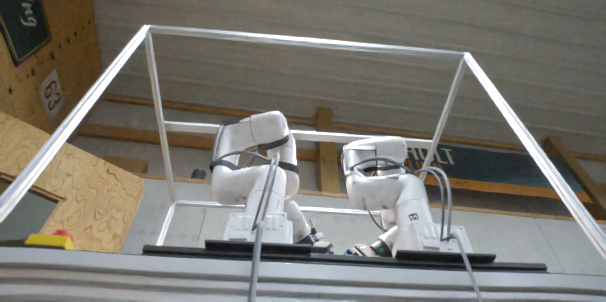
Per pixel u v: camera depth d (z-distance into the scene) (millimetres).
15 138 1960
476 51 3485
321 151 3301
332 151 3324
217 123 3660
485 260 693
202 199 2655
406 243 731
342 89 3726
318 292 613
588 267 2704
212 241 654
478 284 639
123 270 601
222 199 890
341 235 2596
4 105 2285
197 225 2480
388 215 1109
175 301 578
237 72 3602
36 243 658
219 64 3534
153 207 2537
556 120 3973
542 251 2759
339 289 620
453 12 3287
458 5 3251
